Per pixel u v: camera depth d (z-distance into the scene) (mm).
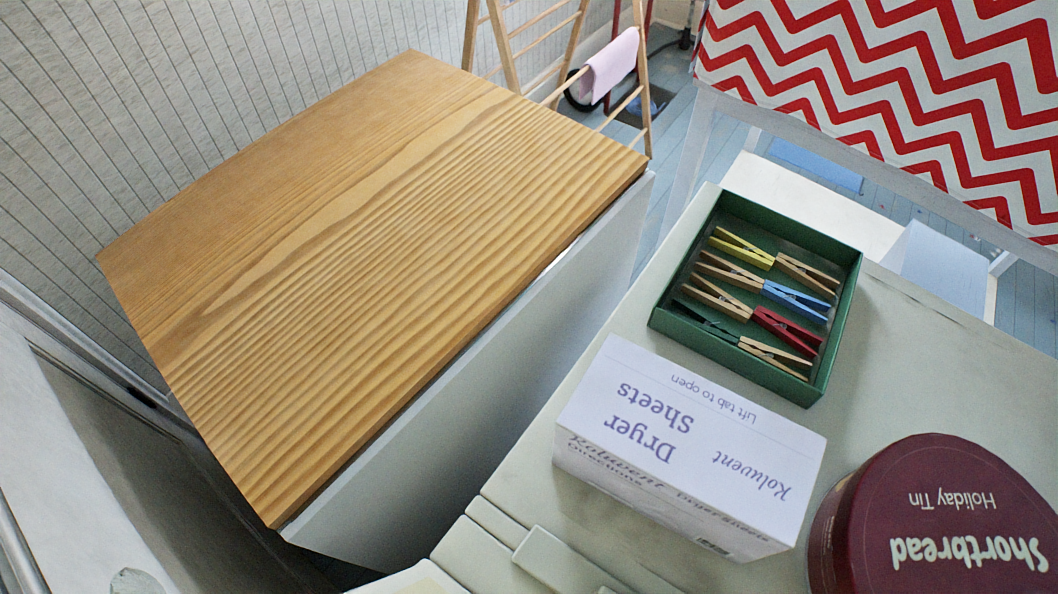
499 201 765
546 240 718
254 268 699
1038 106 481
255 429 555
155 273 699
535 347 809
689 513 317
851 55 599
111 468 628
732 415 321
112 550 432
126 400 955
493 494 390
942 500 298
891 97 597
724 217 555
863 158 693
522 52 1503
